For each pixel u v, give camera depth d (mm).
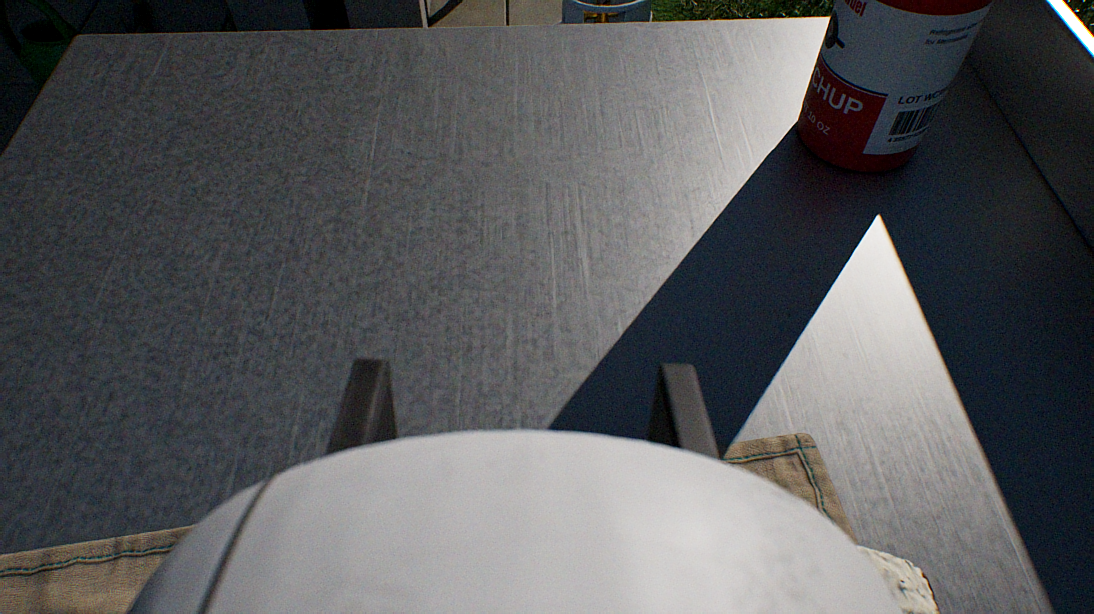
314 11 2039
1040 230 375
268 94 450
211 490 294
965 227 377
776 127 426
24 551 279
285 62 470
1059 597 266
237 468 300
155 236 378
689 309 347
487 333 339
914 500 289
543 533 54
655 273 360
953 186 395
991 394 317
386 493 58
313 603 51
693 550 55
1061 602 265
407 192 396
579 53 473
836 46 365
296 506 60
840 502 287
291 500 61
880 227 377
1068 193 379
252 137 425
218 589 55
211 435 309
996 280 355
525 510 55
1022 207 385
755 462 298
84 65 469
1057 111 385
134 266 366
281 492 63
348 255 369
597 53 473
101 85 456
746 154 412
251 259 368
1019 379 322
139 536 282
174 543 280
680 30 487
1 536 284
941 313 344
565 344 335
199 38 486
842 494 290
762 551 57
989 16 439
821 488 291
